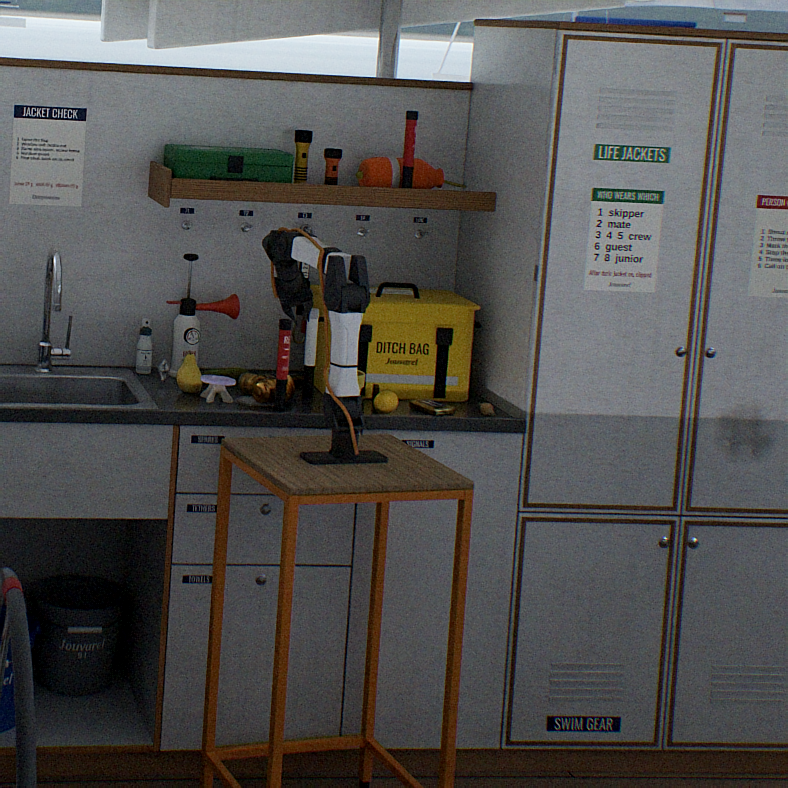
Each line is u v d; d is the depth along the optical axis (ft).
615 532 13.593
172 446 12.896
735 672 13.913
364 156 14.673
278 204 14.598
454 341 13.908
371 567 13.287
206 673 12.772
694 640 13.820
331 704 13.370
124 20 15.372
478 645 13.517
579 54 13.049
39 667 14.138
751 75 13.302
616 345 13.399
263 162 13.935
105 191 14.329
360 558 13.262
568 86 13.067
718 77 13.249
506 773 13.749
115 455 12.828
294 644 13.258
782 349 13.634
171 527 12.973
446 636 13.462
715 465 13.664
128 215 14.388
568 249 13.233
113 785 13.056
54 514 12.805
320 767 13.525
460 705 13.553
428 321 13.831
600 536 13.576
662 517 13.644
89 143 14.254
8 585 7.730
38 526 14.635
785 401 13.694
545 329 13.284
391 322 13.819
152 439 12.862
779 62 13.327
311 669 13.307
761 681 13.960
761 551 13.821
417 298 14.057
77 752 13.067
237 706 13.241
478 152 14.538
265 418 12.949
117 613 14.031
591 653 13.686
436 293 14.398
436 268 14.910
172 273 14.516
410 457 12.372
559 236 13.208
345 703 13.388
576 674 13.678
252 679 13.235
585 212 13.218
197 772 13.358
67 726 13.418
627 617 13.699
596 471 13.502
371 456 12.202
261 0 14.966
